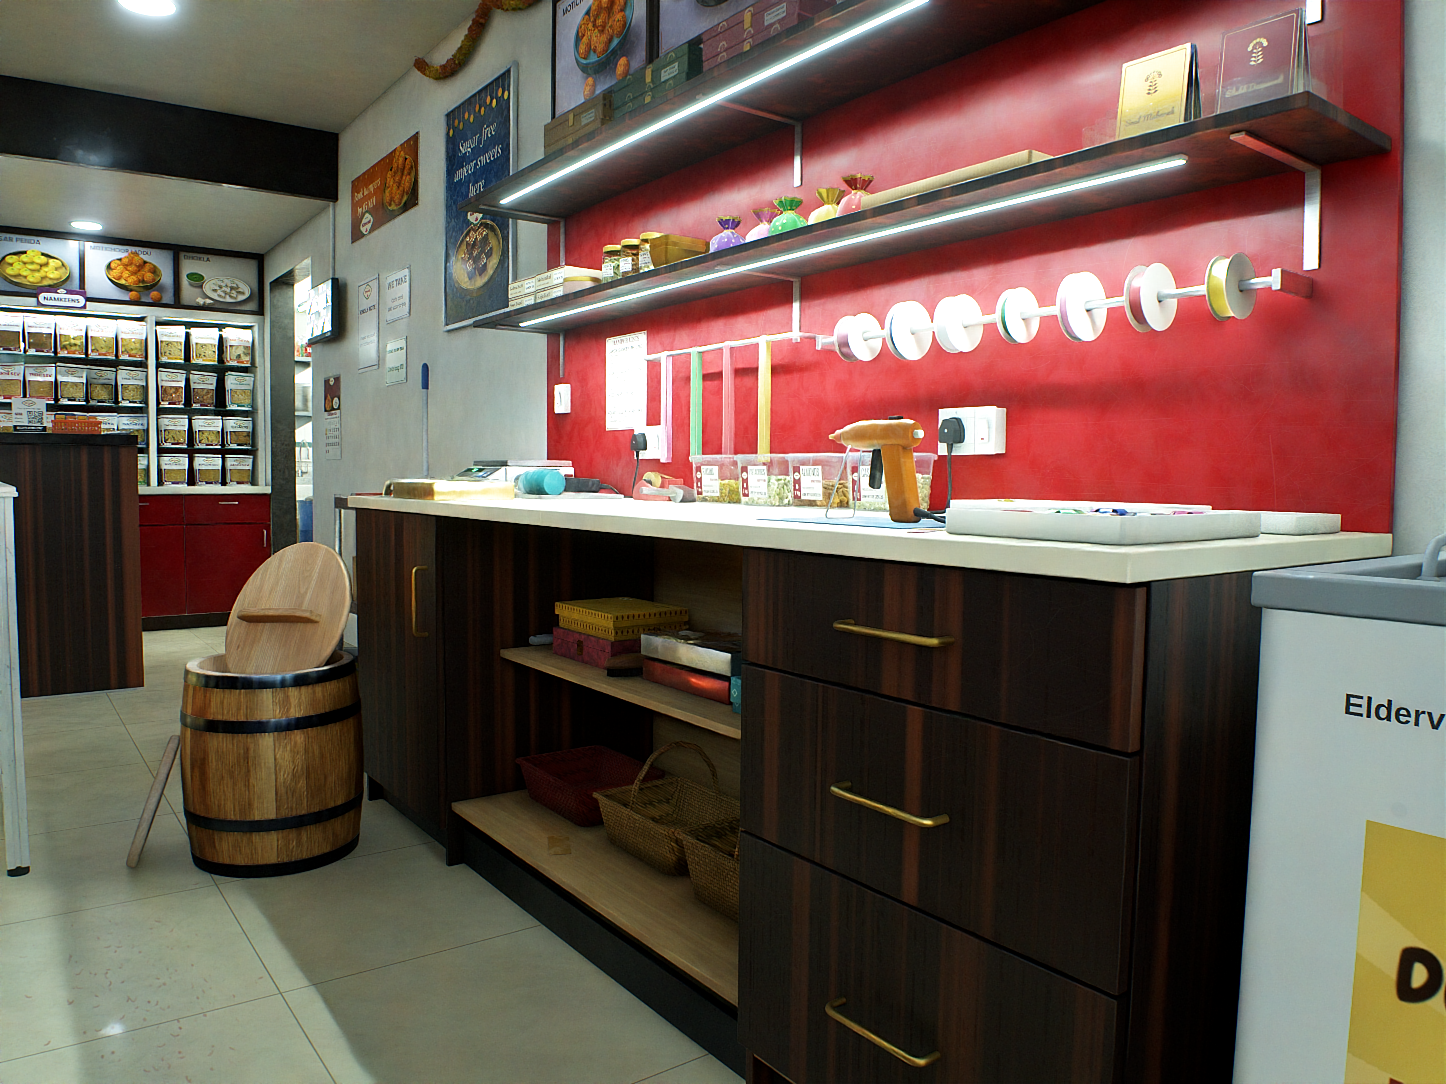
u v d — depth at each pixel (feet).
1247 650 3.596
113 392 19.519
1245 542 3.622
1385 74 4.244
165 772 7.628
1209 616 3.419
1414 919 2.506
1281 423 4.676
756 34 6.439
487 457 11.934
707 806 7.340
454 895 7.494
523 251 11.040
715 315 8.185
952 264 6.226
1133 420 5.289
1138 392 5.260
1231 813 3.600
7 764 7.513
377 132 14.815
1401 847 2.530
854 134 6.863
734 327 7.991
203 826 7.686
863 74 6.399
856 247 6.359
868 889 4.163
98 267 18.894
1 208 16.714
